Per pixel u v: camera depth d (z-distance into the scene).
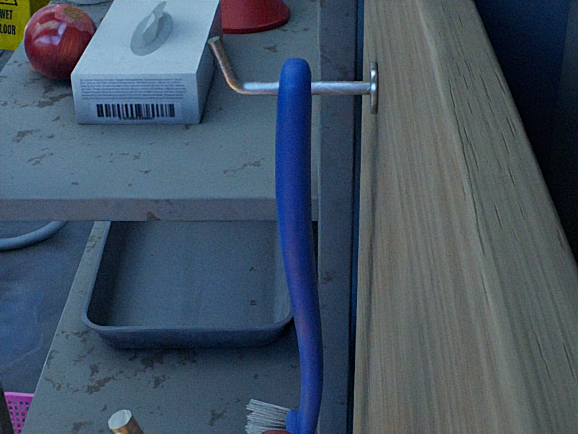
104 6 1.197
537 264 0.140
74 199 0.807
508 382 0.121
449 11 0.228
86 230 3.172
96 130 0.908
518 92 0.262
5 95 0.980
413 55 0.245
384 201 0.358
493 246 0.144
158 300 1.308
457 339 0.165
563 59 0.248
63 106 0.954
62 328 1.266
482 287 0.140
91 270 1.377
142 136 0.895
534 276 0.138
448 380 0.176
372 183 0.441
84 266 1.386
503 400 0.123
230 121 0.918
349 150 0.772
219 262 1.382
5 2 4.347
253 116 0.926
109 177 0.832
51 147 0.881
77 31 0.964
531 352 0.123
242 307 1.292
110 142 0.887
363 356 0.528
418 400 0.230
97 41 0.959
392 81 0.317
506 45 0.259
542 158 0.266
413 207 0.246
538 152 0.266
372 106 0.399
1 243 3.057
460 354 0.162
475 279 0.146
